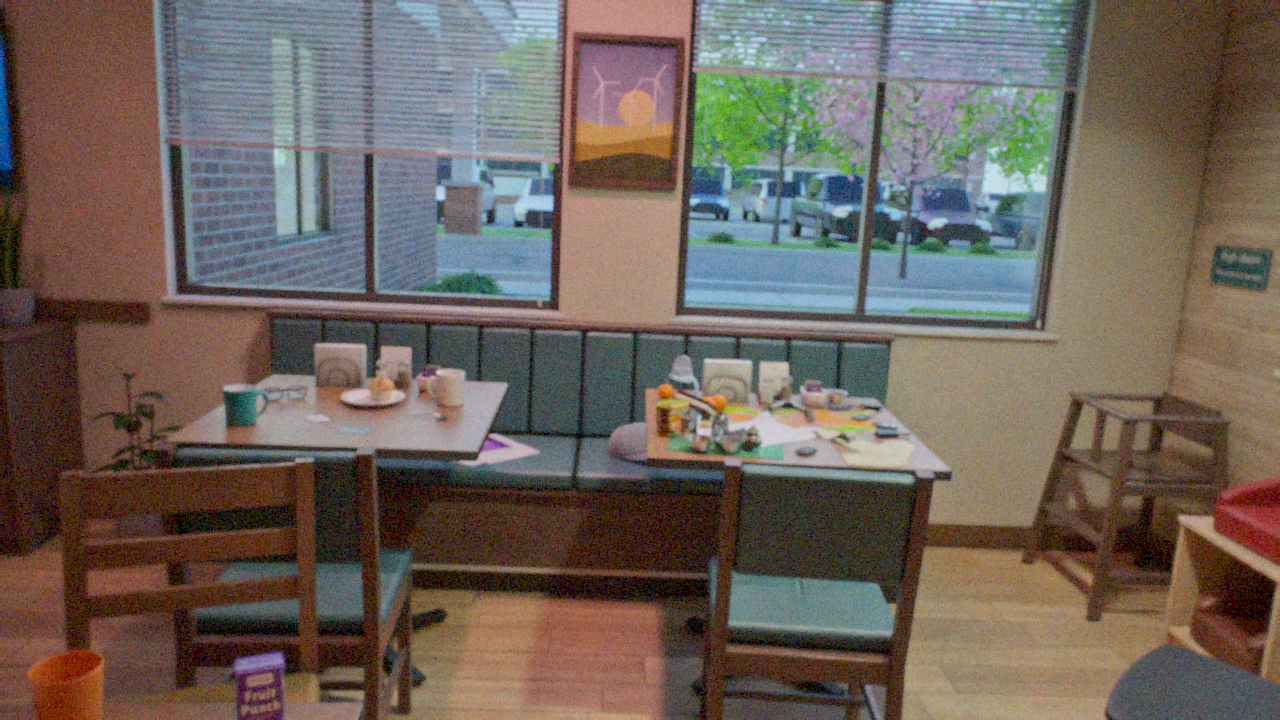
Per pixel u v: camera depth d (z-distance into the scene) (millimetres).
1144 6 3383
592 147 3424
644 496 3058
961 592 3337
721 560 1946
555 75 3385
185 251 3541
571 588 3178
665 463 2273
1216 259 3393
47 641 2708
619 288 3536
